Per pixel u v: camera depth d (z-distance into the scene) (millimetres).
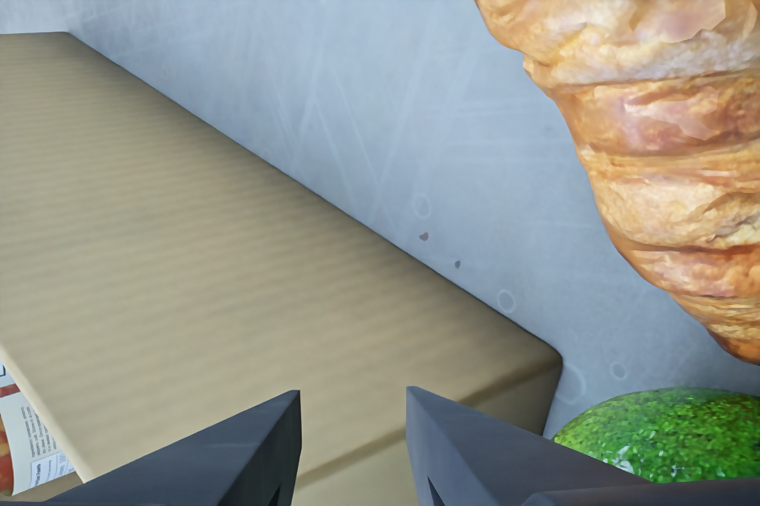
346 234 282
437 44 245
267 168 324
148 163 313
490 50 230
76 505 65
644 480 86
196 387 199
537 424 241
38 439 420
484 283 253
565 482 86
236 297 237
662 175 156
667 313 206
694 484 67
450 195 255
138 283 237
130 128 342
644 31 140
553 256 229
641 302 211
